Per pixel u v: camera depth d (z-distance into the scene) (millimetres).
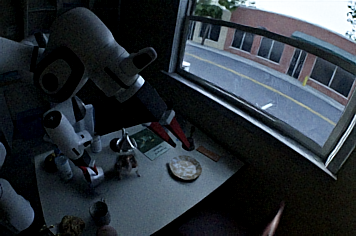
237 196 1274
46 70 226
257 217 1153
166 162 1016
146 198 784
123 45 2134
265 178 1045
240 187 1232
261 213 1118
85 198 707
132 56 277
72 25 219
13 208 431
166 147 1124
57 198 662
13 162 1463
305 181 824
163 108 356
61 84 245
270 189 1028
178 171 961
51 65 225
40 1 1414
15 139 1755
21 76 470
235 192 1282
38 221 1070
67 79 244
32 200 1207
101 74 270
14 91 1753
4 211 399
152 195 805
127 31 1969
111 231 543
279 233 1011
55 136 467
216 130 1293
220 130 1263
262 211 1108
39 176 726
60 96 258
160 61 1607
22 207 486
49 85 240
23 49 275
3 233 815
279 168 952
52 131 454
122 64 274
